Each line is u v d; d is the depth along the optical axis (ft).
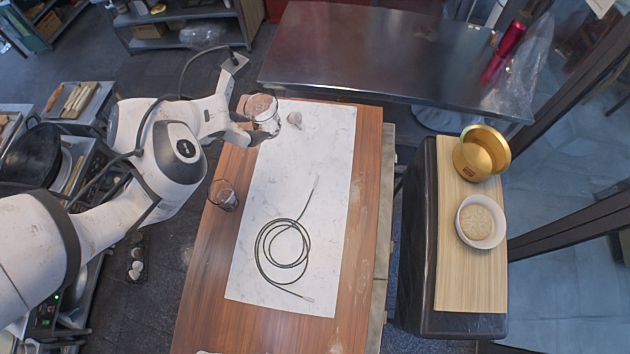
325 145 3.010
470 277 2.104
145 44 7.747
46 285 0.580
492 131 2.398
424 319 2.043
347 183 2.806
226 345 2.162
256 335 2.204
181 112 1.357
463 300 2.025
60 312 4.237
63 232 0.653
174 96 1.384
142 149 1.088
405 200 3.292
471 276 2.107
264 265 2.475
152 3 7.103
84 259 0.796
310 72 3.564
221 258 2.520
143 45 7.734
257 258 2.488
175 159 1.124
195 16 6.550
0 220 0.501
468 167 2.337
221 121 1.407
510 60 3.676
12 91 8.182
